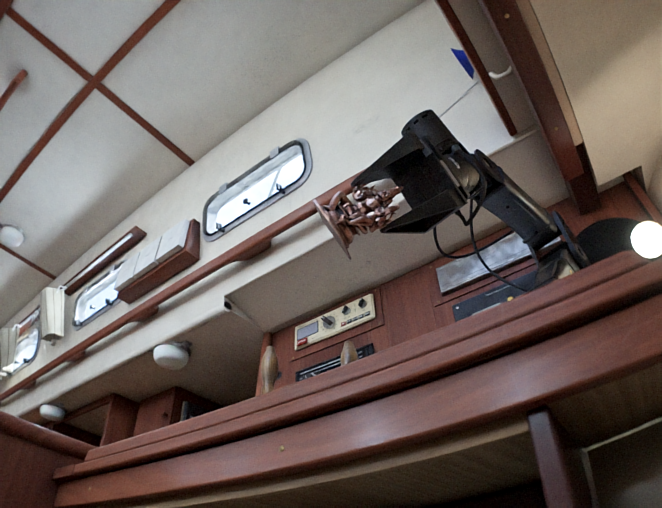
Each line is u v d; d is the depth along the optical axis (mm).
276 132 1444
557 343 326
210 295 1334
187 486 493
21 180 1718
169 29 1301
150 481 538
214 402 1789
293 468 422
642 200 826
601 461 404
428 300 1089
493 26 622
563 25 599
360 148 1181
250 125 1559
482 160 676
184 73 1420
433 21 1198
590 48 624
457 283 1038
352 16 1294
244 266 1287
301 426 440
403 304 1132
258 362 1532
